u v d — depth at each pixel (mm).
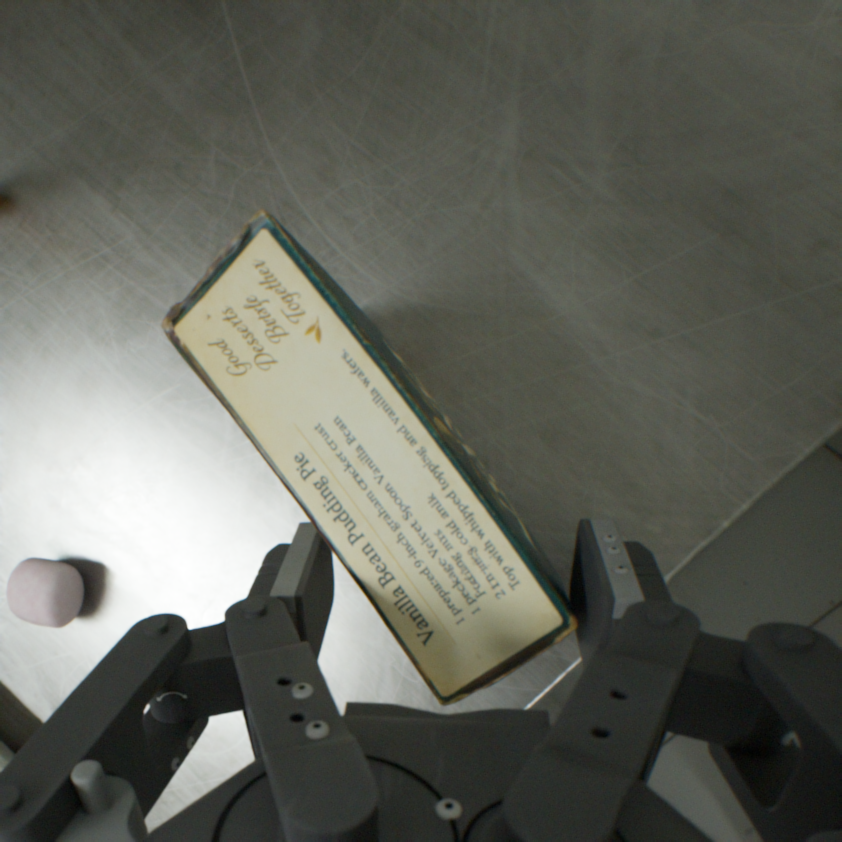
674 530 193
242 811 96
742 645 109
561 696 1022
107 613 279
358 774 86
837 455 807
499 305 195
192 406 242
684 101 167
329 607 169
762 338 173
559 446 200
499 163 185
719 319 175
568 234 183
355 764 88
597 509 200
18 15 227
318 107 199
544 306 191
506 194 187
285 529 241
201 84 210
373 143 196
